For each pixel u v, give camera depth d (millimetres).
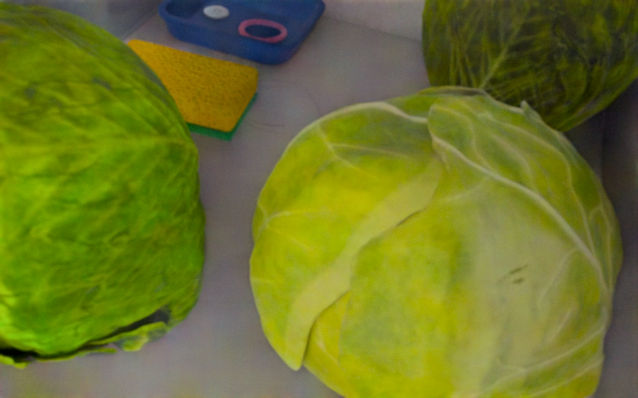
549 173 323
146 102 333
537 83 516
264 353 425
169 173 335
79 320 326
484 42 516
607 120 668
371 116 334
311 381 415
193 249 376
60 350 339
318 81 658
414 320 288
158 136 331
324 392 410
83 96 310
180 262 363
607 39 504
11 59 305
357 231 299
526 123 336
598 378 322
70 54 320
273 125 599
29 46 311
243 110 586
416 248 289
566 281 298
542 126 343
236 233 498
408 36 748
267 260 329
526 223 296
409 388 298
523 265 293
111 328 348
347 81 664
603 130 657
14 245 295
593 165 611
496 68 520
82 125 305
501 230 293
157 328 369
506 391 302
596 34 499
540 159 324
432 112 329
